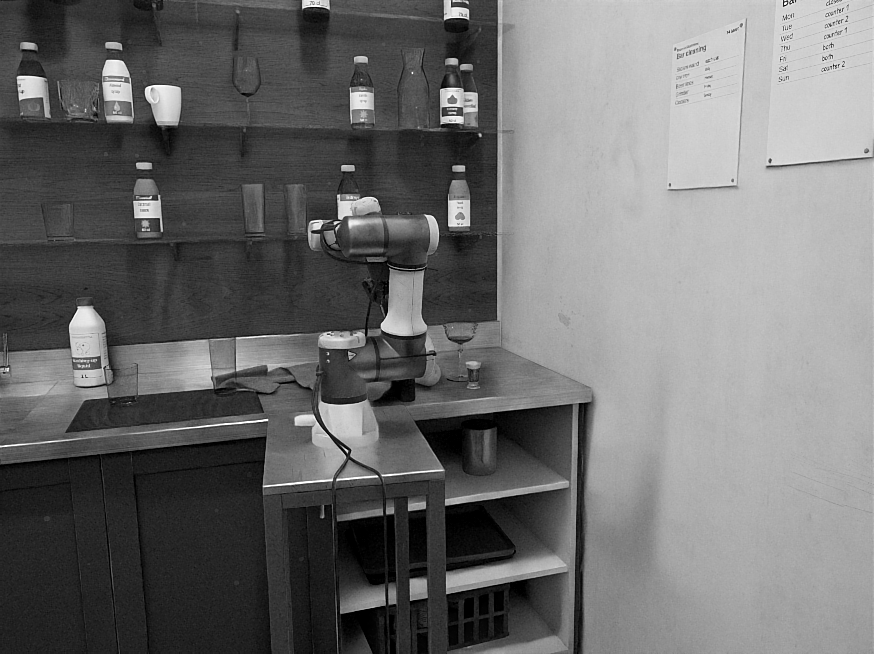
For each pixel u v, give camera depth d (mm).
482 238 2327
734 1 1284
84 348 1880
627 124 1631
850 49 1057
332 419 1292
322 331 2207
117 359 2031
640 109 1579
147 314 2039
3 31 1827
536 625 2112
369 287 1672
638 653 1725
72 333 1877
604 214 1749
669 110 1482
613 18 1659
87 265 1971
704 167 1382
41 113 1798
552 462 2016
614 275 1723
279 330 2165
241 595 1660
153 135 1974
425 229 1257
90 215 1955
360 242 1216
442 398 1741
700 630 1490
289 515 1667
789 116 1175
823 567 1170
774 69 1199
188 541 1602
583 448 1924
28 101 1781
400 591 1623
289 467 1198
